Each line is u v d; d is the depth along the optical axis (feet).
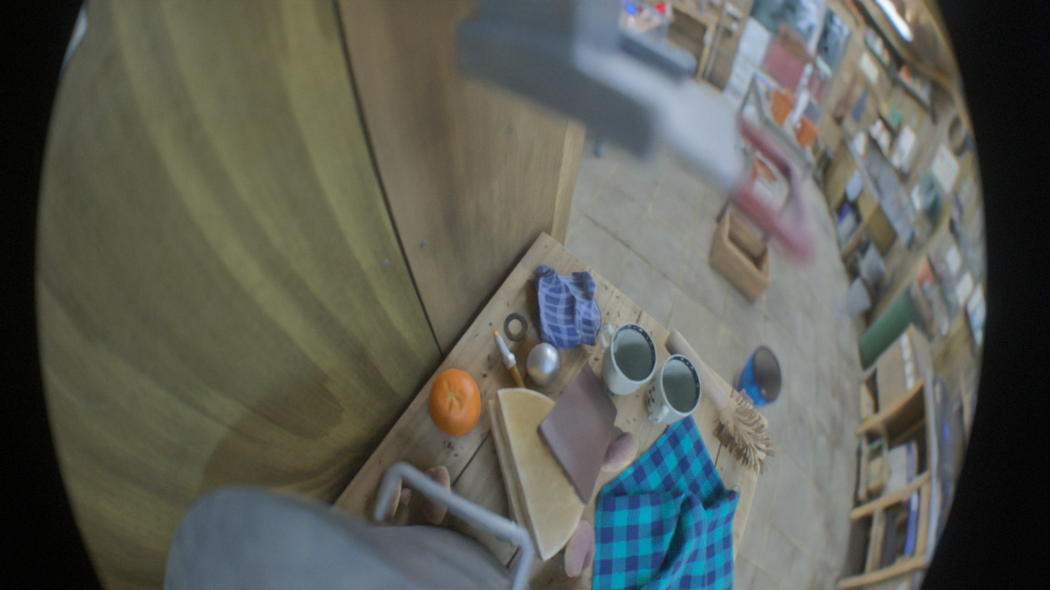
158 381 0.201
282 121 0.340
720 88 10.576
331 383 0.699
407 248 0.778
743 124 0.237
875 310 3.662
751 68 16.411
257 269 0.394
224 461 0.386
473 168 0.878
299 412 0.612
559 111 0.254
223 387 0.368
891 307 2.405
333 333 0.645
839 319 4.283
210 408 0.337
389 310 0.817
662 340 1.245
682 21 10.128
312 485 0.756
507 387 1.145
